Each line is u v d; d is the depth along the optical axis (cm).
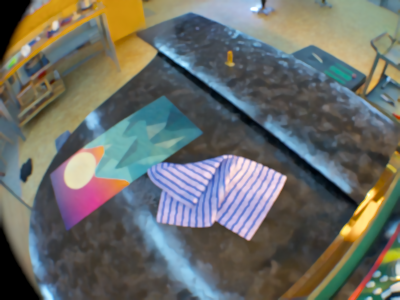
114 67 244.5
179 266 53.6
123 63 248.6
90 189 65.3
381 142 76.5
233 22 311.2
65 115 195.6
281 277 52.5
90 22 333.6
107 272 49.6
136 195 65.6
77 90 220.9
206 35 120.9
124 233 57.8
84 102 206.8
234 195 65.3
